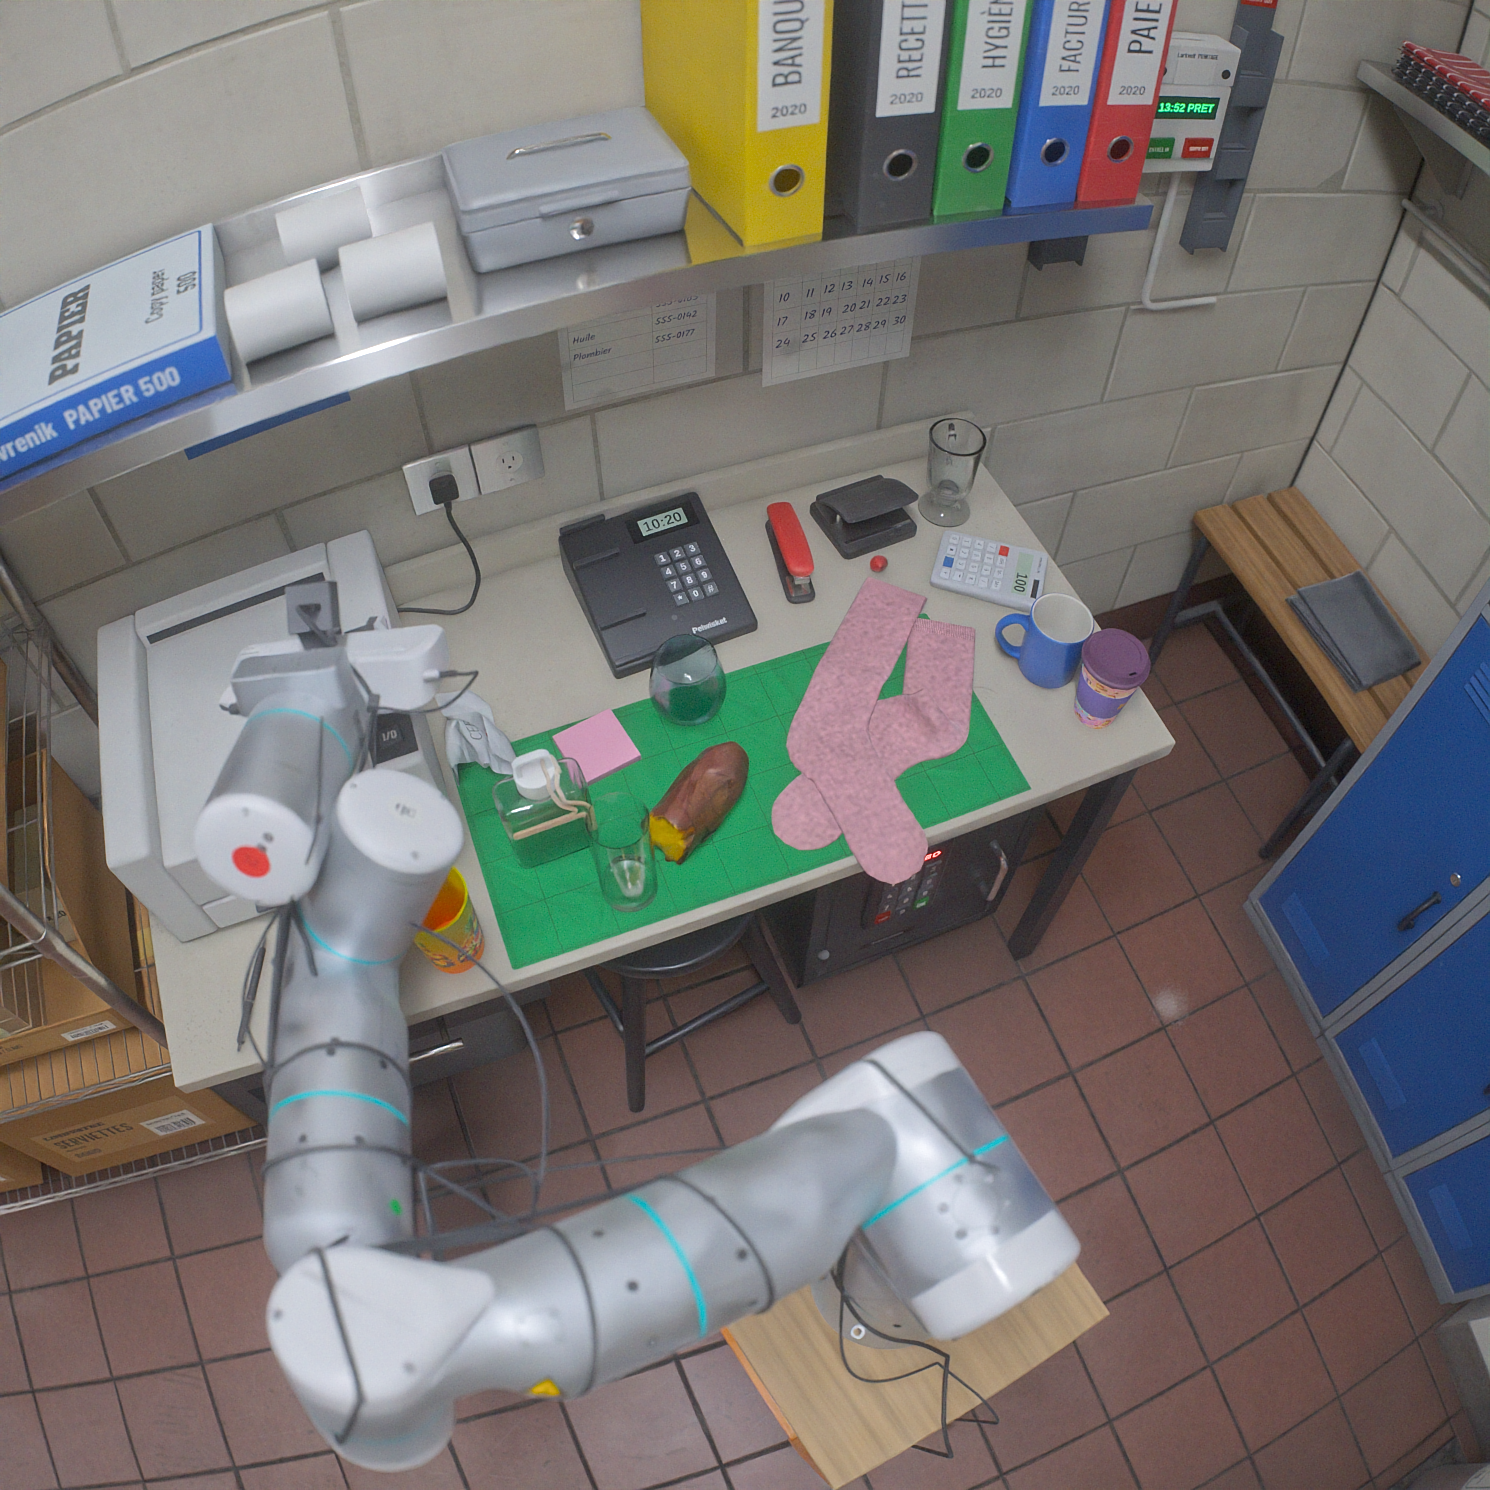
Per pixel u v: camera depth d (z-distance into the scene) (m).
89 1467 1.414
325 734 0.816
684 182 0.858
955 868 1.685
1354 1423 1.464
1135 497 1.882
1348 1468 1.418
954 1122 0.705
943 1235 0.669
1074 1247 0.676
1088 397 1.614
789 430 1.465
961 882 1.746
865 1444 0.941
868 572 1.456
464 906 1.073
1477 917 1.353
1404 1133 1.614
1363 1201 1.686
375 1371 0.502
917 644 1.386
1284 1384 1.522
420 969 1.170
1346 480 1.872
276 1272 1.651
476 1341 0.546
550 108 0.953
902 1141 0.699
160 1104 1.426
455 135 0.940
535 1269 0.584
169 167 0.833
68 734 1.379
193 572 1.261
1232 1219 1.692
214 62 0.764
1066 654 1.293
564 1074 1.856
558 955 1.180
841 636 1.392
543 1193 1.746
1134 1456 1.482
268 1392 1.535
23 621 1.155
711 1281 0.609
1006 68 0.804
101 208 0.831
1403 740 1.433
